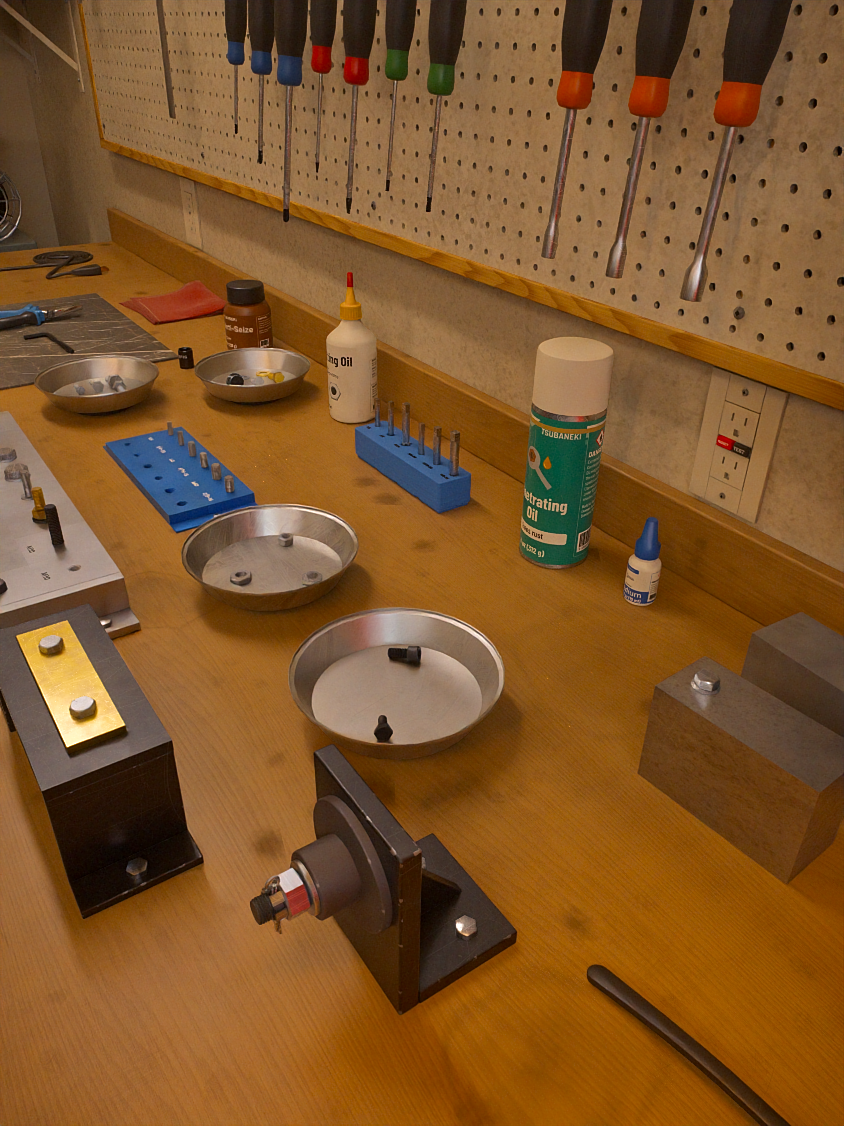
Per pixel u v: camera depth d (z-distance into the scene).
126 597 0.707
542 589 0.760
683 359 0.733
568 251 0.775
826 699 0.544
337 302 1.205
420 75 0.877
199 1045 0.416
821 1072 0.410
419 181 0.928
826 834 0.507
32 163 2.336
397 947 0.403
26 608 0.663
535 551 0.787
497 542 0.829
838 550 0.662
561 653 0.682
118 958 0.455
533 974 0.450
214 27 1.225
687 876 0.504
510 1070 0.408
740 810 0.510
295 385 1.112
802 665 0.553
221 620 0.714
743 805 0.507
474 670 0.633
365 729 0.583
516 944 0.465
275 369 1.190
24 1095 0.396
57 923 0.472
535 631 0.707
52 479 0.845
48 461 0.967
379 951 0.426
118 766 0.470
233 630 0.702
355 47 0.873
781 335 0.623
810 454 0.658
